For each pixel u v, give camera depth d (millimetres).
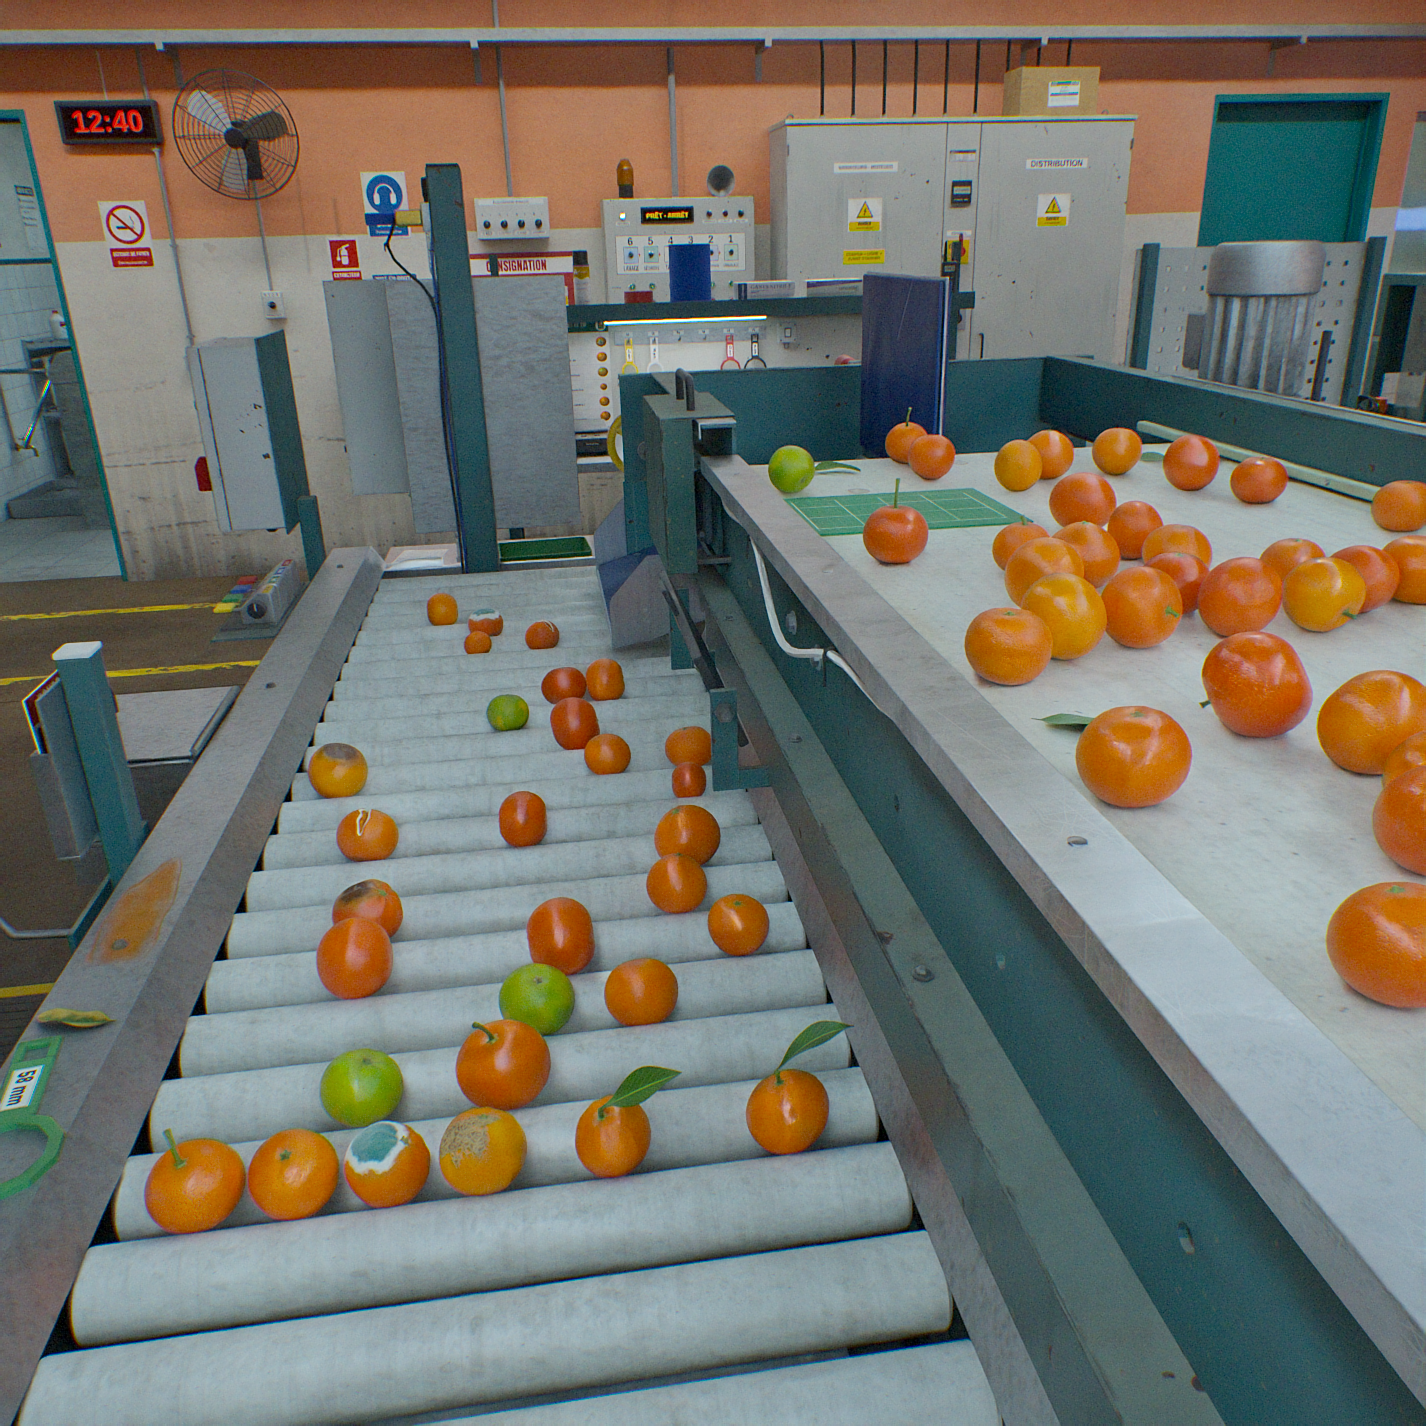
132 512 5743
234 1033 897
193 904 1003
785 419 1980
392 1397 630
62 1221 694
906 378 1712
